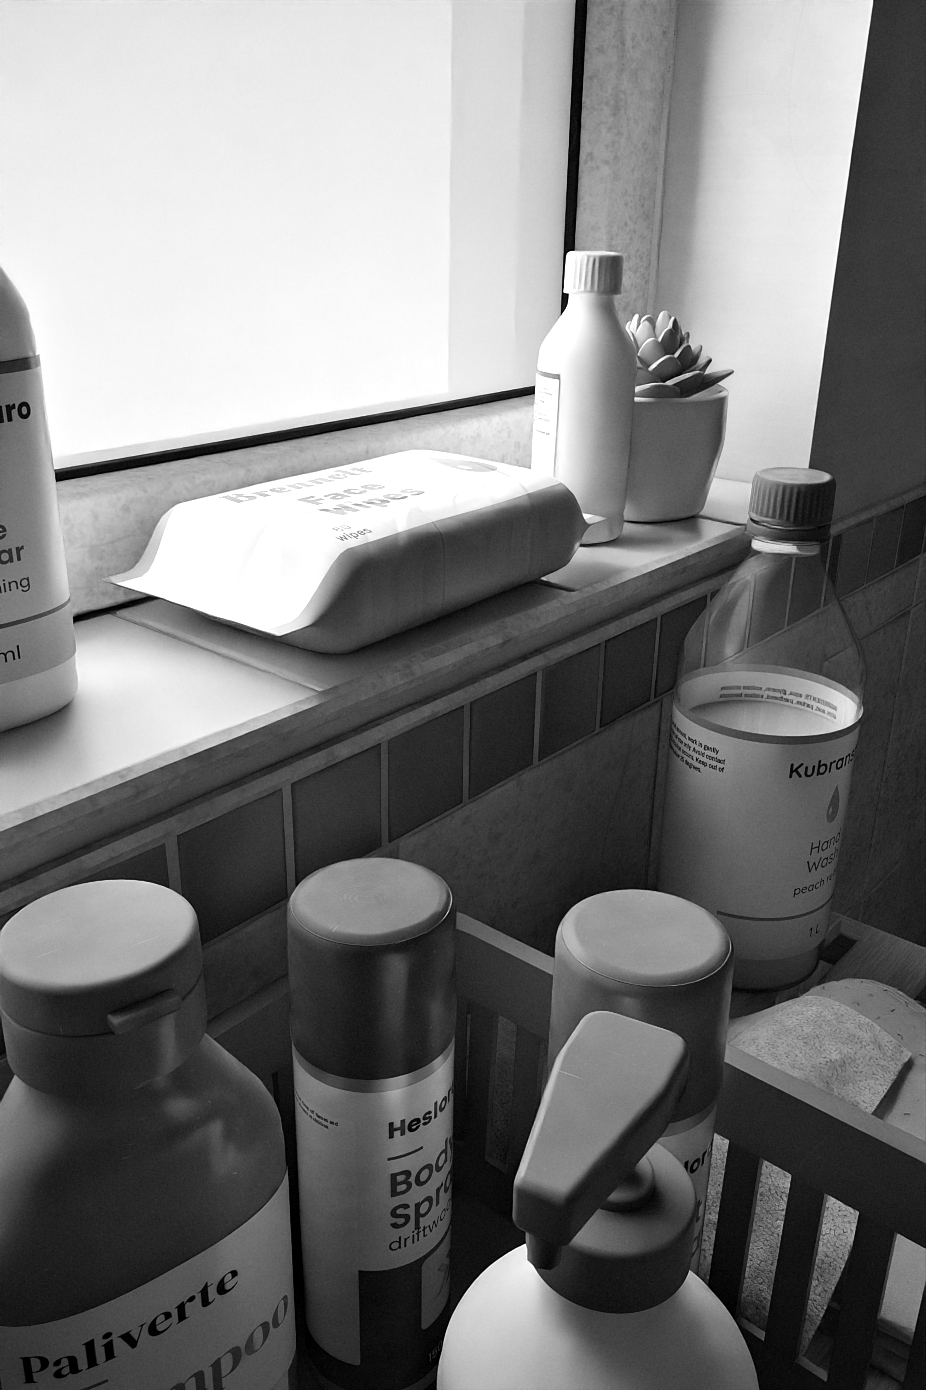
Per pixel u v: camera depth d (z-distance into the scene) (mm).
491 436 658
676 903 324
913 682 944
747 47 661
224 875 417
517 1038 409
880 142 664
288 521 445
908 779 1003
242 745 392
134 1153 251
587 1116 208
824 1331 398
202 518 465
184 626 482
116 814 381
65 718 398
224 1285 275
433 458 551
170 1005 237
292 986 325
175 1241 261
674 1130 311
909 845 1057
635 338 625
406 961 310
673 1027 297
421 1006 318
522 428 677
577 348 563
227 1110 268
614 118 669
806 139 655
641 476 626
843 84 635
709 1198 404
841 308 683
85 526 478
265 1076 380
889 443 792
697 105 688
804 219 667
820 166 654
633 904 323
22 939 245
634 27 658
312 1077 329
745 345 710
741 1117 355
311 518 450
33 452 367
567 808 585
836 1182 339
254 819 421
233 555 451
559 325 573
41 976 234
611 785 613
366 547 436
